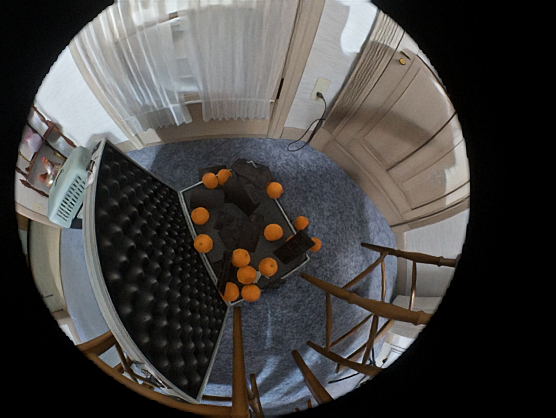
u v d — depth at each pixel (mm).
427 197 181
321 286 278
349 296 178
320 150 622
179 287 184
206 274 319
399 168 294
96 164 106
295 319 316
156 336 68
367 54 124
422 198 212
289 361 206
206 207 400
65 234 308
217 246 373
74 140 322
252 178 381
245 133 632
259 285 328
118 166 162
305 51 216
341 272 390
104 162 135
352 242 444
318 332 273
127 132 458
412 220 297
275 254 362
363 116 323
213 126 569
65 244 280
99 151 116
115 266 90
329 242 447
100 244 82
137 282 109
